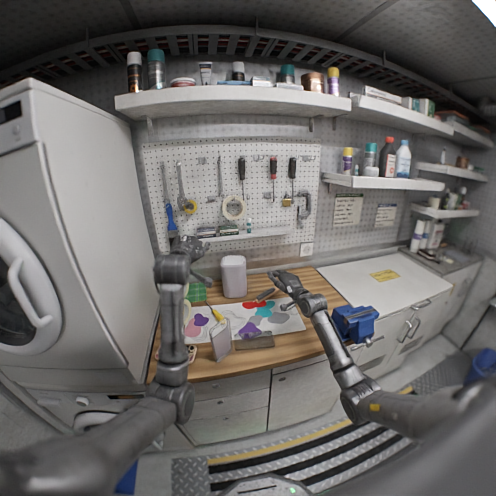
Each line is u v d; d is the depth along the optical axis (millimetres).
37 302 308
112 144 546
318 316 595
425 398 232
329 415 1105
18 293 251
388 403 298
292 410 889
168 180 836
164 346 413
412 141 1022
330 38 581
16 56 328
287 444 961
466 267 1083
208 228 933
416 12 321
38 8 210
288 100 614
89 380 491
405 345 1037
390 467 59
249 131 844
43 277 316
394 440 859
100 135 465
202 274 1093
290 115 828
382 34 484
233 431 874
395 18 379
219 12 447
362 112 735
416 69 667
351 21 453
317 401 910
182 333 438
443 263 1105
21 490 58
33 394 495
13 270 247
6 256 255
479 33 281
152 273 898
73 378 476
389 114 684
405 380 1227
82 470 116
